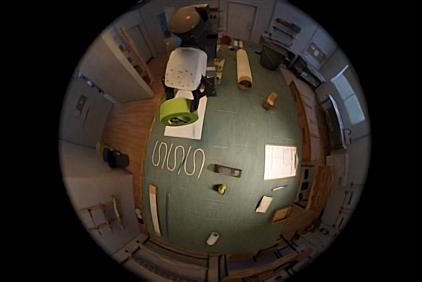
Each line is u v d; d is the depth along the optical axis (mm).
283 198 409
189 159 479
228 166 470
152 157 481
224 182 451
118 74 661
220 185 448
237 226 379
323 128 1464
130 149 1396
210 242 311
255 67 654
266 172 453
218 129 513
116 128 1523
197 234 367
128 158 1329
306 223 831
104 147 936
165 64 1978
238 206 417
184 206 419
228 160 476
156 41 1556
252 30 1181
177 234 359
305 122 1140
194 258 700
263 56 549
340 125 652
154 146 496
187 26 54
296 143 489
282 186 430
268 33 1057
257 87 587
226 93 569
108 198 503
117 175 879
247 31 1315
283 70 1935
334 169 785
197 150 489
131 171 1295
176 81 168
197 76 157
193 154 485
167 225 375
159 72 1881
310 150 975
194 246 330
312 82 1636
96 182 364
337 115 714
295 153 470
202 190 442
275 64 547
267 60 553
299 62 1531
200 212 411
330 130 1224
